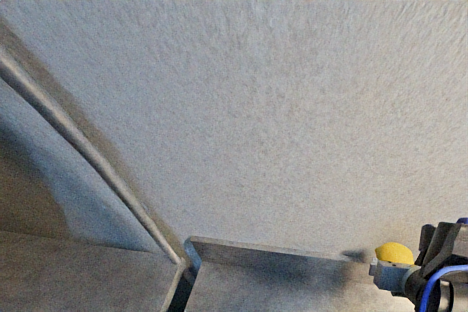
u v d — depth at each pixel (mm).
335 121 374
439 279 269
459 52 316
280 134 403
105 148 497
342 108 359
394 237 560
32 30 395
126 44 364
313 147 412
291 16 306
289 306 695
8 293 683
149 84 387
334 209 517
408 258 505
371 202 487
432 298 274
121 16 348
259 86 355
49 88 441
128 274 698
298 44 318
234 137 421
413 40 309
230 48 333
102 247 739
